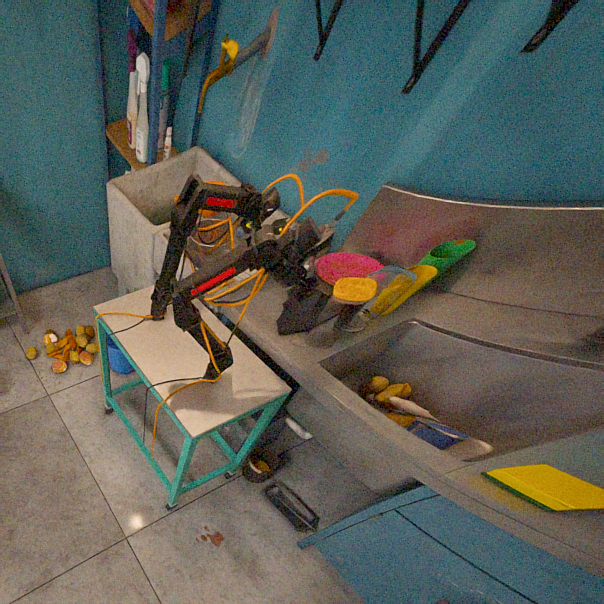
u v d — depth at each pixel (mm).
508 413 1273
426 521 1110
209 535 1776
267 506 1862
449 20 1333
